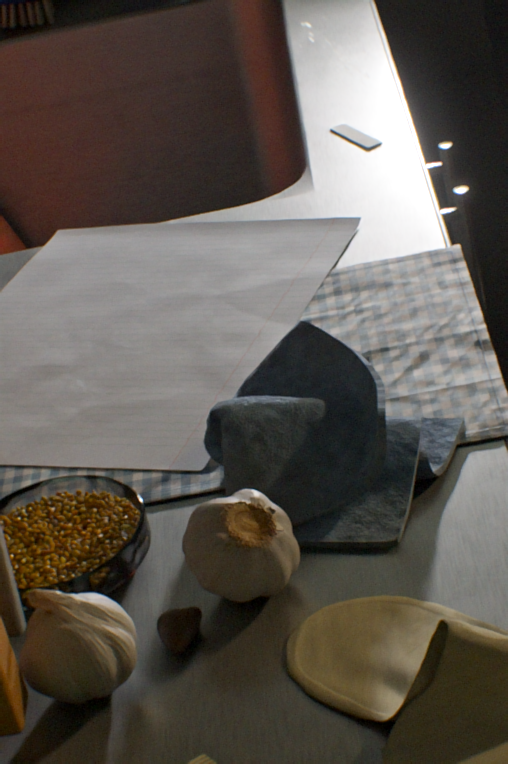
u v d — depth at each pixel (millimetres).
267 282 1014
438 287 966
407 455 794
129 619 708
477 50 3733
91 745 685
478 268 1317
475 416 840
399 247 1025
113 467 867
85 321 1018
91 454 882
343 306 970
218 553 724
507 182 3202
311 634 716
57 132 1614
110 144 1621
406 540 765
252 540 727
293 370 845
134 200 1649
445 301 950
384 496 785
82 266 1090
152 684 712
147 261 1076
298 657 705
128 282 1055
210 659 719
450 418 836
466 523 767
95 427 906
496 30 2474
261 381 847
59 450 892
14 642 757
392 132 1185
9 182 1636
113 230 1128
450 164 1373
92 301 1042
